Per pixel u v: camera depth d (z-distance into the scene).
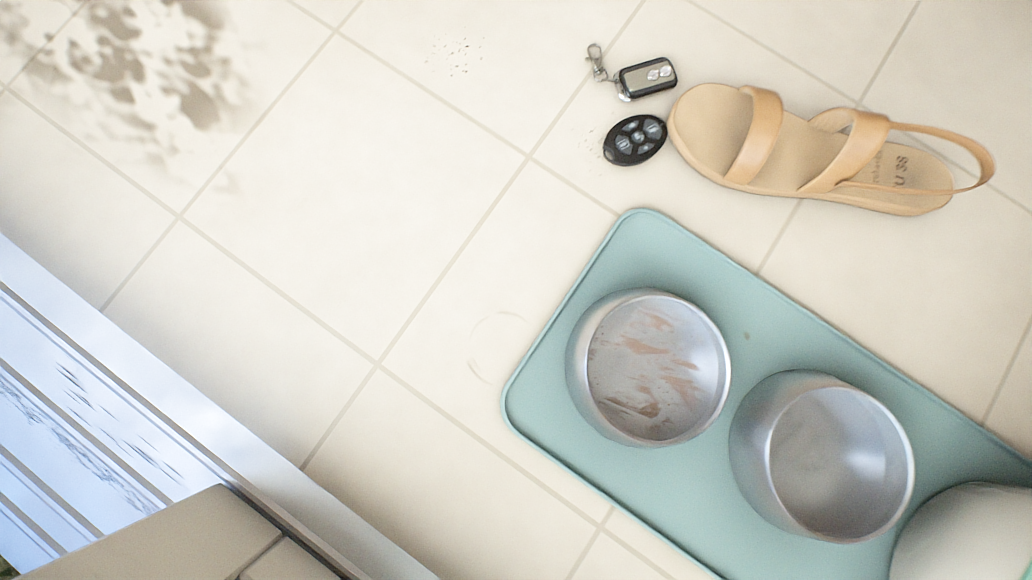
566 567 0.396
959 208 0.450
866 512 0.393
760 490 0.377
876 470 0.399
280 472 0.407
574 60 0.474
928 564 0.356
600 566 0.396
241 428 0.414
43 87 0.469
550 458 0.403
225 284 0.436
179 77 0.471
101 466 0.406
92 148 0.458
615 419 0.406
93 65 0.473
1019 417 0.417
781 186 0.437
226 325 0.429
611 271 0.435
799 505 0.394
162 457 0.407
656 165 0.456
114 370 0.420
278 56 0.475
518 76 0.471
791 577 0.391
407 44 0.477
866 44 0.479
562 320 0.427
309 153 0.457
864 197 0.430
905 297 0.435
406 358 0.425
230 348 0.426
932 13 0.485
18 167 0.455
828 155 0.441
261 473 0.406
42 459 0.406
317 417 0.416
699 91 0.450
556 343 0.424
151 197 0.450
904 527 0.398
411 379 0.422
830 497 0.396
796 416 0.407
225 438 0.411
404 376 0.422
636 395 0.410
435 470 0.409
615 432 0.375
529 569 0.396
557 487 0.407
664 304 0.423
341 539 0.397
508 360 0.425
